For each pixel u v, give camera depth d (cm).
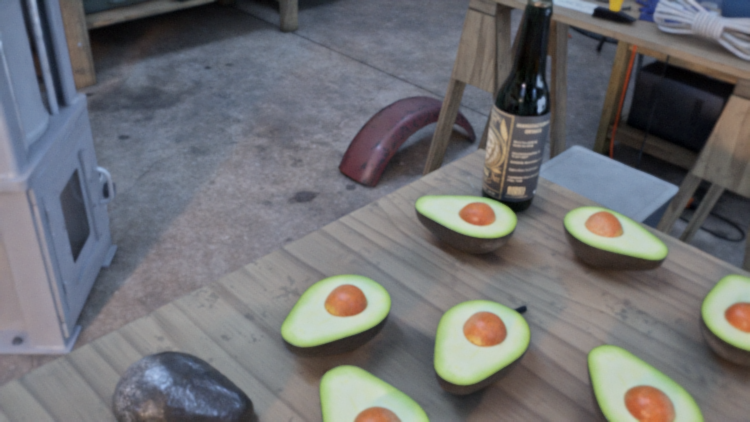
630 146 283.2
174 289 199.4
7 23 150.9
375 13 404.2
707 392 59.4
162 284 201.0
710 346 61.3
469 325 57.9
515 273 71.5
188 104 296.8
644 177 214.3
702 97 243.9
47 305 170.3
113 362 59.2
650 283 71.1
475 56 203.1
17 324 181.4
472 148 276.0
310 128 283.8
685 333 65.2
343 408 51.2
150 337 61.8
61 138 170.1
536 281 70.6
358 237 75.4
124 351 60.3
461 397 57.7
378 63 343.0
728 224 239.5
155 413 50.4
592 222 71.2
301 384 58.1
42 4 171.3
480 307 61.0
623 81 261.8
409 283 69.4
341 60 344.1
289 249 73.1
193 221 227.1
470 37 201.9
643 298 69.1
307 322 58.5
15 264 163.5
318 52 351.3
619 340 64.1
